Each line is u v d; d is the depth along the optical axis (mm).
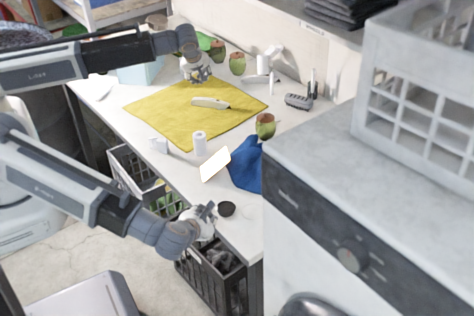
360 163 900
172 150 1670
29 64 1339
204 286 2275
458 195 827
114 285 2004
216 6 2247
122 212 1067
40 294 2307
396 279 789
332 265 939
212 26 2346
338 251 849
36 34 2519
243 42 2188
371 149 930
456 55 717
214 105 1839
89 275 2373
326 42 1762
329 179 870
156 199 2372
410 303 787
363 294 895
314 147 943
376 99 1062
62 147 2547
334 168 892
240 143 1683
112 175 2936
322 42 1778
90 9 2329
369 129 914
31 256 2484
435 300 737
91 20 2357
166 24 2437
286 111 1823
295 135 975
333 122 1004
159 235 1079
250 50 2168
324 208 870
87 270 2397
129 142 1721
